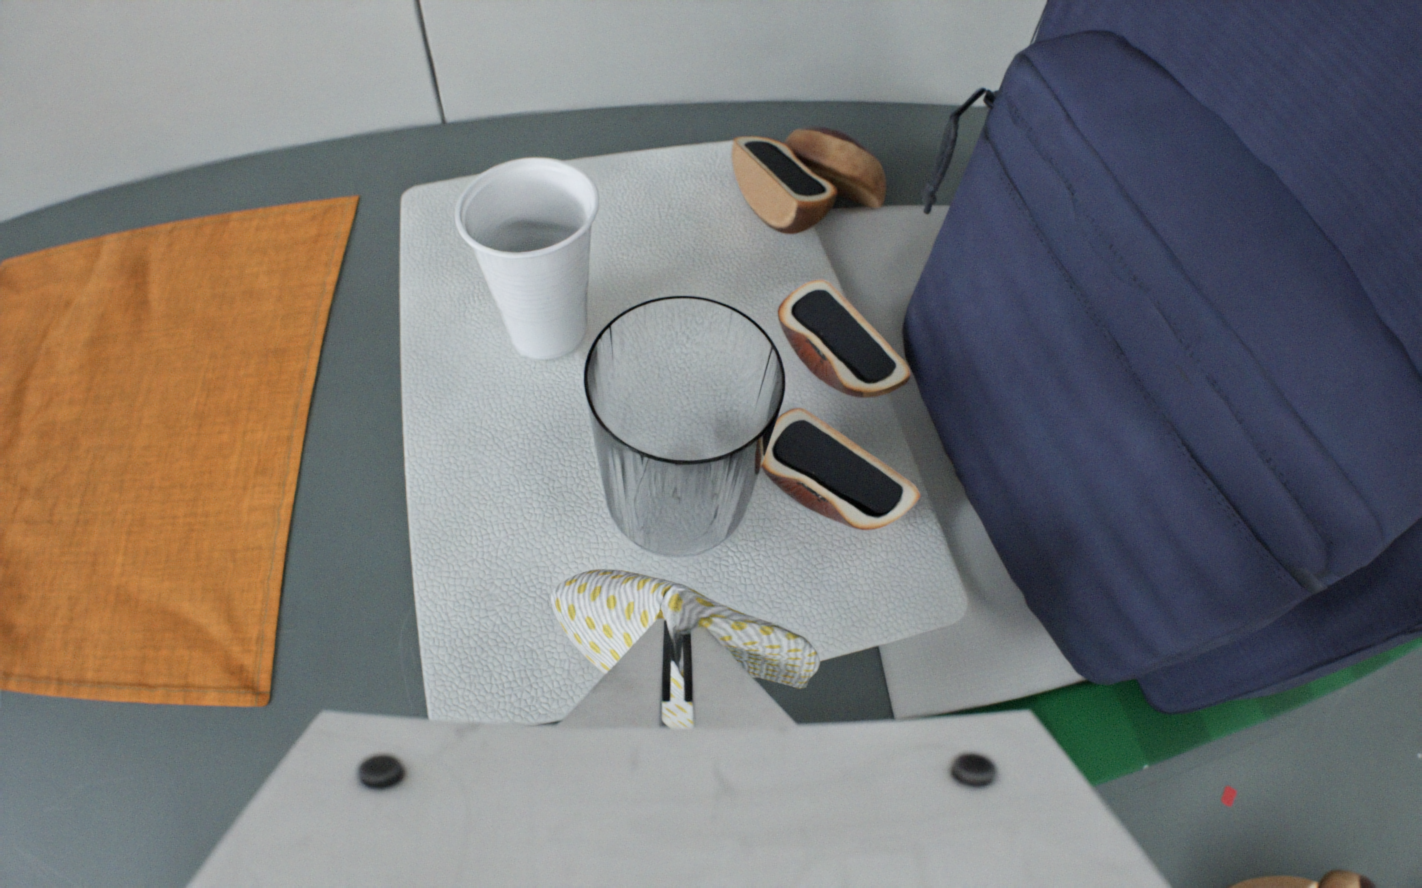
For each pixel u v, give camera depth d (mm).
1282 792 321
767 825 80
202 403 389
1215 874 301
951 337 347
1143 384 230
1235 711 342
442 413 393
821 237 480
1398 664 359
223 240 451
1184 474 225
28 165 434
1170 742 334
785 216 443
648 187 486
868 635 351
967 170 312
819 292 398
